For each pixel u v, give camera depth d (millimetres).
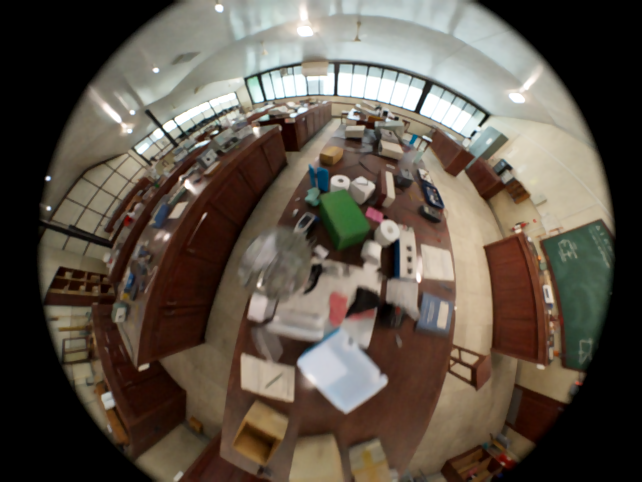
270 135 1415
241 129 1175
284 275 252
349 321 467
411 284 514
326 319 471
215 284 1232
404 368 365
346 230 456
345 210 491
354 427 248
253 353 397
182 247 745
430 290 502
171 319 610
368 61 1540
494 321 954
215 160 1058
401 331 438
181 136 3235
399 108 2835
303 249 282
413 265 488
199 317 962
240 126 1107
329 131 3098
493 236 1676
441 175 2398
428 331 414
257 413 234
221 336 1071
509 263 933
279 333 443
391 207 694
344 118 3958
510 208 1411
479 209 2004
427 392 291
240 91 4536
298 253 279
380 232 530
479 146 1900
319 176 647
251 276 254
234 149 1124
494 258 1256
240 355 386
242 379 335
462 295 1238
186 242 782
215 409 600
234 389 307
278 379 355
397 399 300
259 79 2344
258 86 2901
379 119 1454
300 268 266
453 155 2079
